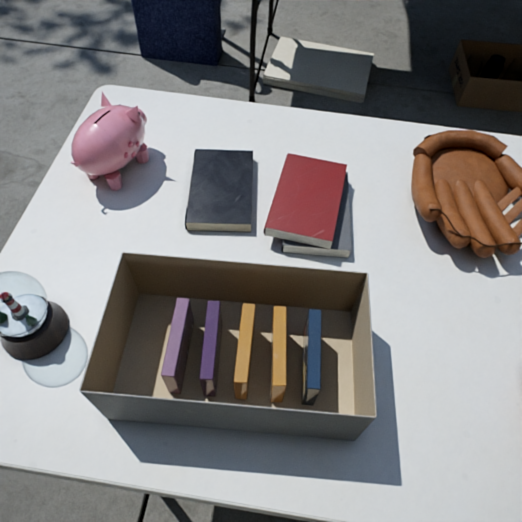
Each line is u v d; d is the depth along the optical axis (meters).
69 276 0.707
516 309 0.706
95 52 2.295
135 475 0.554
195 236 0.759
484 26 2.581
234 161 0.830
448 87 2.247
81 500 1.185
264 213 0.793
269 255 0.744
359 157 0.881
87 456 0.564
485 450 0.587
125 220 0.772
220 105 0.952
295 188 0.769
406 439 0.591
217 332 0.586
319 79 2.159
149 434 0.581
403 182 0.848
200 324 0.666
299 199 0.756
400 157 0.885
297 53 2.273
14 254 0.725
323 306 0.680
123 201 0.796
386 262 0.745
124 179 0.825
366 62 2.252
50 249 0.733
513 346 0.671
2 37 2.338
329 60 2.250
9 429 0.578
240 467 0.564
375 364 0.646
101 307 0.679
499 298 0.716
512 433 0.600
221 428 0.584
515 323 0.692
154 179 0.828
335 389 0.620
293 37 2.442
